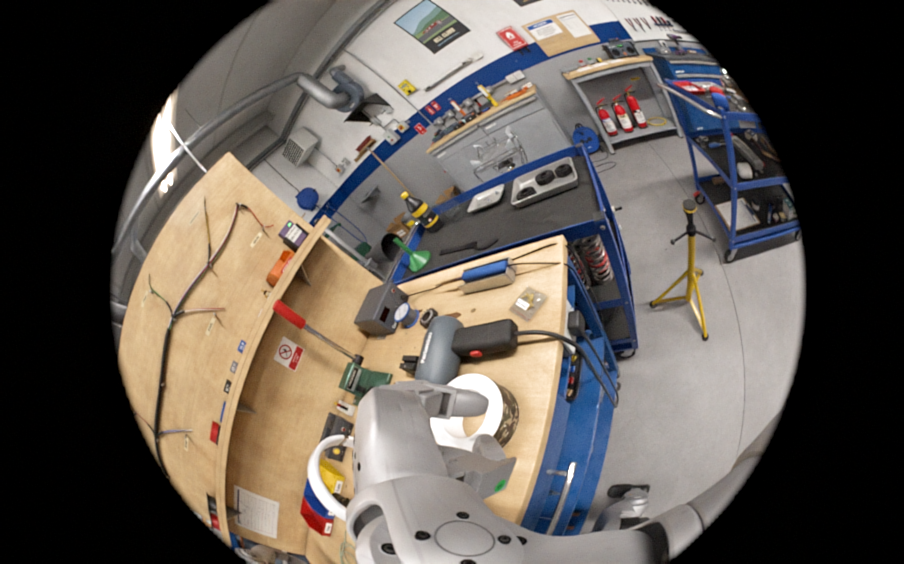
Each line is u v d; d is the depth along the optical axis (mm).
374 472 77
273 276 480
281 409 481
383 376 552
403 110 2372
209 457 240
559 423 333
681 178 1165
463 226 934
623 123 1587
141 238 757
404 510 51
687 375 700
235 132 1909
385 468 79
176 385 241
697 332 754
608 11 596
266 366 484
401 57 1732
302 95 2070
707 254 851
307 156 2989
